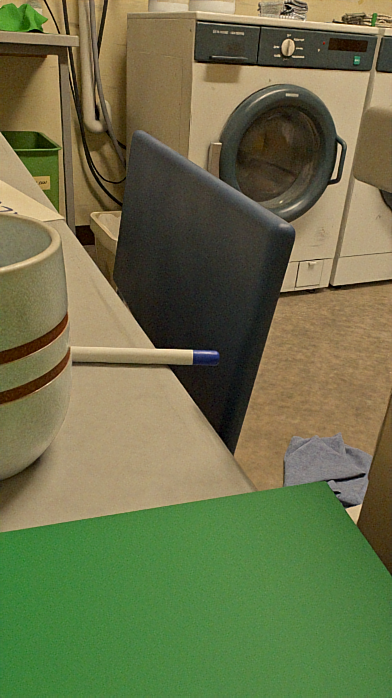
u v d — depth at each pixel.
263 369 1.812
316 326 2.114
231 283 0.419
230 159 1.883
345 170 2.142
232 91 1.826
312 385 1.745
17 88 2.314
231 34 1.734
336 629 0.170
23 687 0.149
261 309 0.388
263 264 0.376
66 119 1.992
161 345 0.567
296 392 1.705
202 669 0.156
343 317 2.200
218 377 0.438
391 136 0.241
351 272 2.403
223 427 0.433
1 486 0.239
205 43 1.716
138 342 0.357
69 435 0.271
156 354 0.331
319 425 1.564
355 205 2.240
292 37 1.812
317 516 0.210
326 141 2.003
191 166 0.511
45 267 0.202
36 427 0.224
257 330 0.395
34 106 2.370
